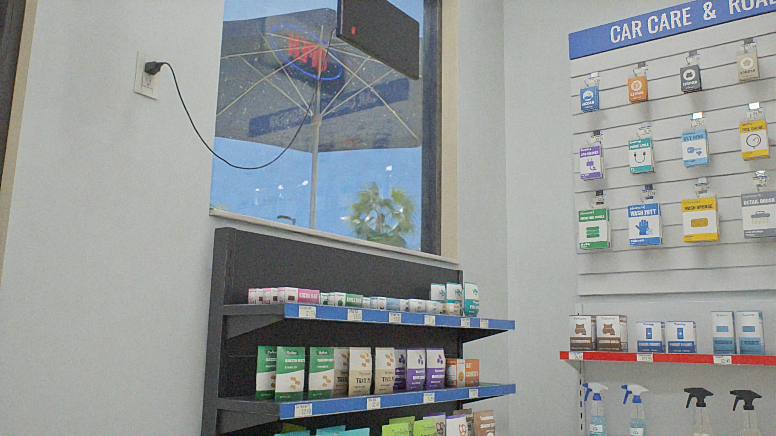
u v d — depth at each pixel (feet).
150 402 5.680
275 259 6.660
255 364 6.318
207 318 6.244
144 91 5.911
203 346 6.177
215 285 6.145
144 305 5.727
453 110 10.482
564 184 10.919
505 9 12.160
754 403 8.644
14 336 4.845
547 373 10.570
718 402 8.898
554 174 11.054
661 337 8.926
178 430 5.873
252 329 5.819
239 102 16.058
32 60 5.147
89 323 5.315
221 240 6.198
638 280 9.895
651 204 9.593
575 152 10.825
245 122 16.704
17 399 4.817
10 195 4.943
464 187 10.384
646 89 10.008
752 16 9.542
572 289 10.549
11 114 5.168
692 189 9.644
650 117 10.182
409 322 6.968
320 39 13.898
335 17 10.690
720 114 9.578
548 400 10.487
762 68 9.338
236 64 14.535
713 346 8.522
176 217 6.078
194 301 6.146
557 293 10.688
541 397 10.564
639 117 10.284
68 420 5.101
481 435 7.626
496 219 11.146
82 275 5.307
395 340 8.128
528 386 10.724
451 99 10.539
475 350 10.170
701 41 9.904
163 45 6.143
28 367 4.902
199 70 6.451
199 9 6.522
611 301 10.150
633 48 10.520
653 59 10.324
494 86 11.575
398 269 8.322
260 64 14.762
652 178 10.015
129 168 5.739
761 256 8.968
